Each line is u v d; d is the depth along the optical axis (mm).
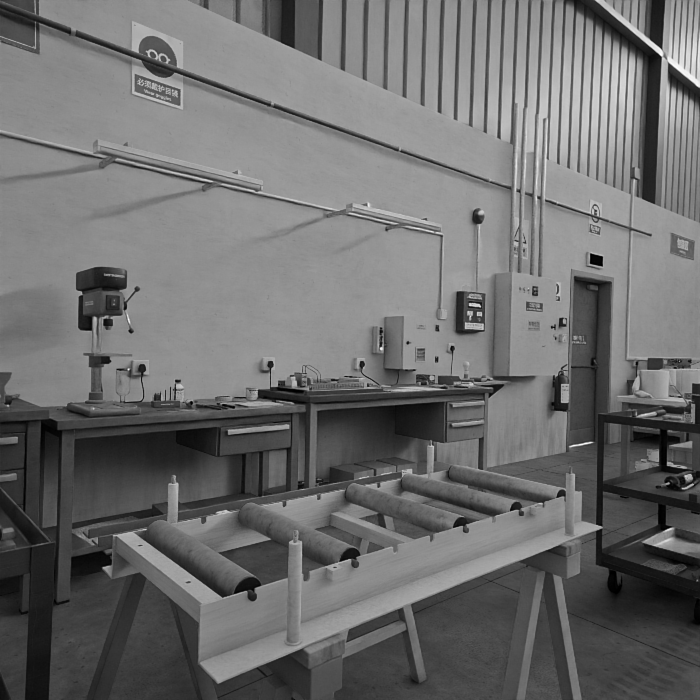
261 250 3798
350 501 1407
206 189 3494
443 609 2491
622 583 2836
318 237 4106
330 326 4197
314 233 4082
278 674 887
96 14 3108
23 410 2374
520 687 1286
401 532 3504
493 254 5491
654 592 2746
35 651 817
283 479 3955
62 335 3021
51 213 2977
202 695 1423
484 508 1336
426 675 1994
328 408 3433
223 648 809
